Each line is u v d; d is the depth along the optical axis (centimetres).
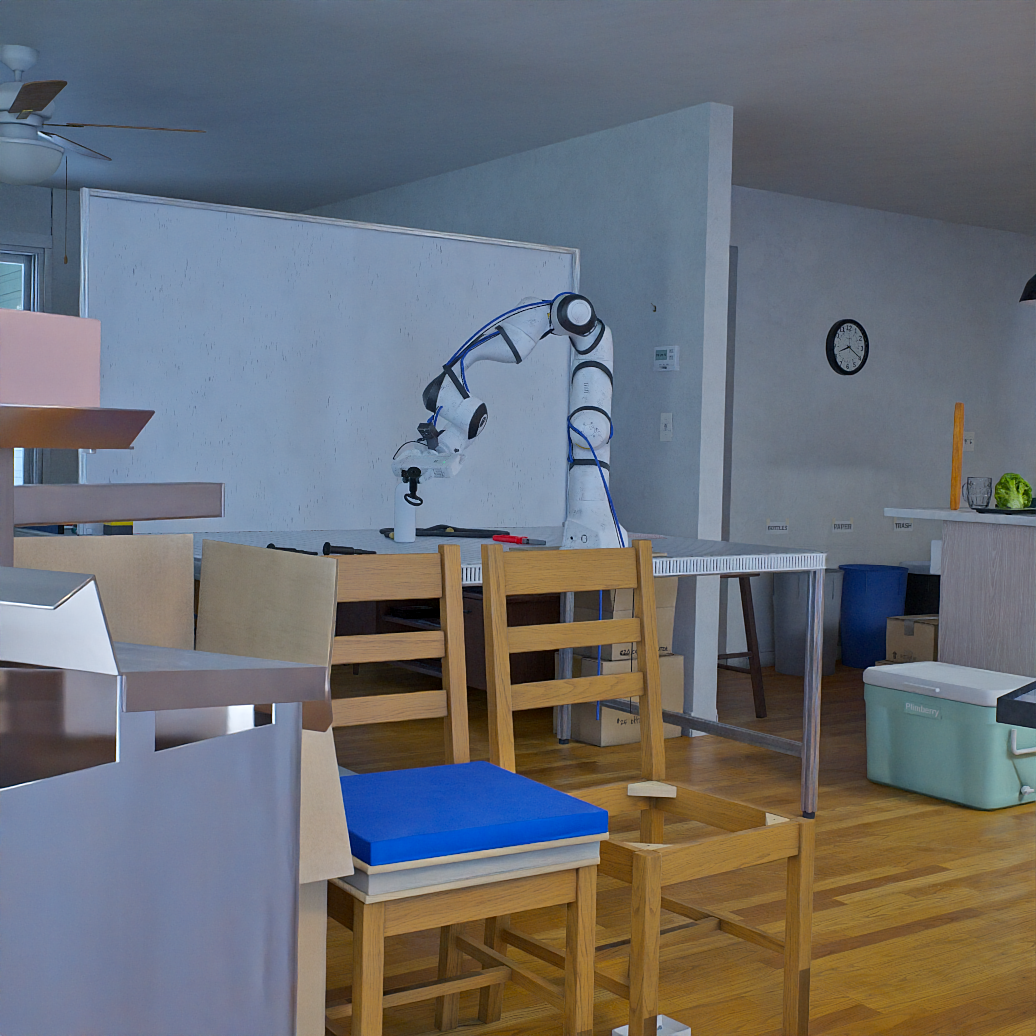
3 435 79.1
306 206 812.7
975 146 616.1
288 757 60.4
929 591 769.5
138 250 440.0
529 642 278.9
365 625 666.8
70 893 50.1
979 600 510.1
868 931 334.4
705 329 551.8
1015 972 309.9
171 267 446.1
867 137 603.5
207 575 241.6
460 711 268.5
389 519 494.7
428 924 219.0
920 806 455.0
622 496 592.3
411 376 497.8
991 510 505.9
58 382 85.0
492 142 630.5
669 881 244.0
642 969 240.4
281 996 60.7
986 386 839.9
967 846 409.5
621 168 591.7
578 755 519.1
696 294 554.7
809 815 436.2
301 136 627.2
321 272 476.2
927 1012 286.4
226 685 56.6
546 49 481.5
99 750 53.7
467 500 513.3
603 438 389.1
